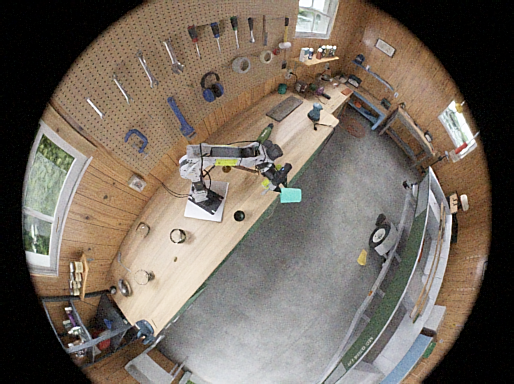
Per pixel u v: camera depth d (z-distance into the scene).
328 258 1.677
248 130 1.017
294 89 1.244
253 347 1.412
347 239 1.725
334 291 1.579
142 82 0.317
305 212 1.803
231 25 0.311
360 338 0.881
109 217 0.617
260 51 0.603
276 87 1.126
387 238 1.289
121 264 0.771
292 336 1.448
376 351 0.832
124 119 0.377
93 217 0.487
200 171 0.515
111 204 0.594
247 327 1.487
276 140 0.996
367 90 1.798
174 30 0.186
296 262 1.673
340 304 1.532
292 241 1.727
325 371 0.974
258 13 0.273
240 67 0.647
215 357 1.350
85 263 0.429
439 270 0.786
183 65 0.399
